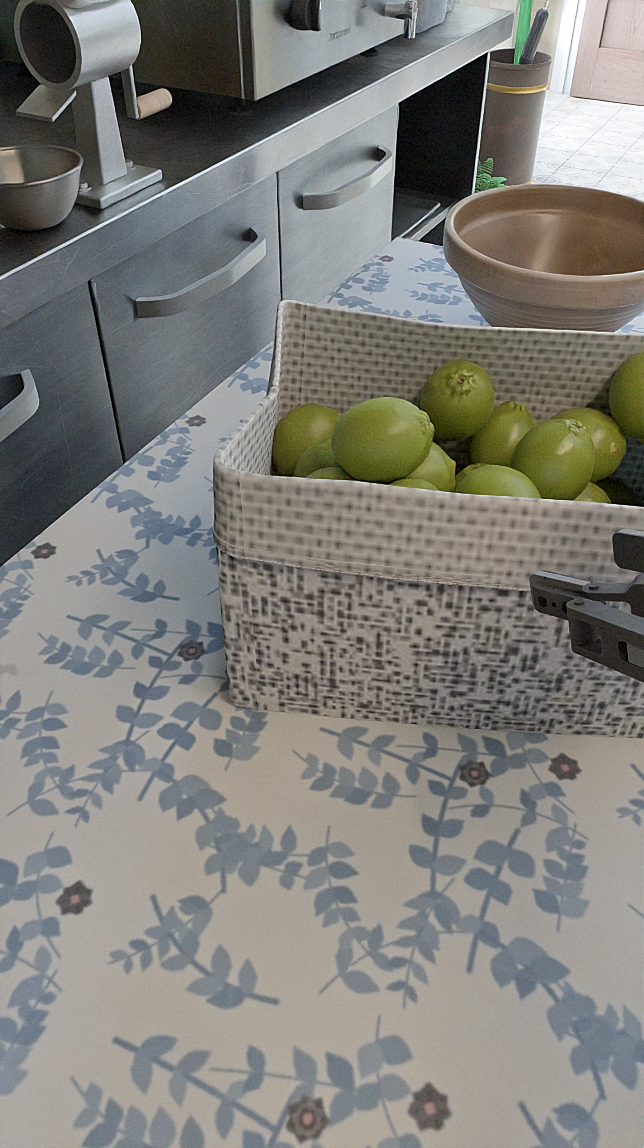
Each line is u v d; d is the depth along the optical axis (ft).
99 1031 1.571
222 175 3.485
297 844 1.845
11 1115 1.472
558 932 1.704
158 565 2.494
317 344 2.287
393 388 2.356
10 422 2.802
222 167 3.468
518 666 1.887
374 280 3.889
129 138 3.677
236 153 3.533
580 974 1.644
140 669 2.206
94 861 1.817
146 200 3.147
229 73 3.715
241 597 1.880
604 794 1.934
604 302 3.000
